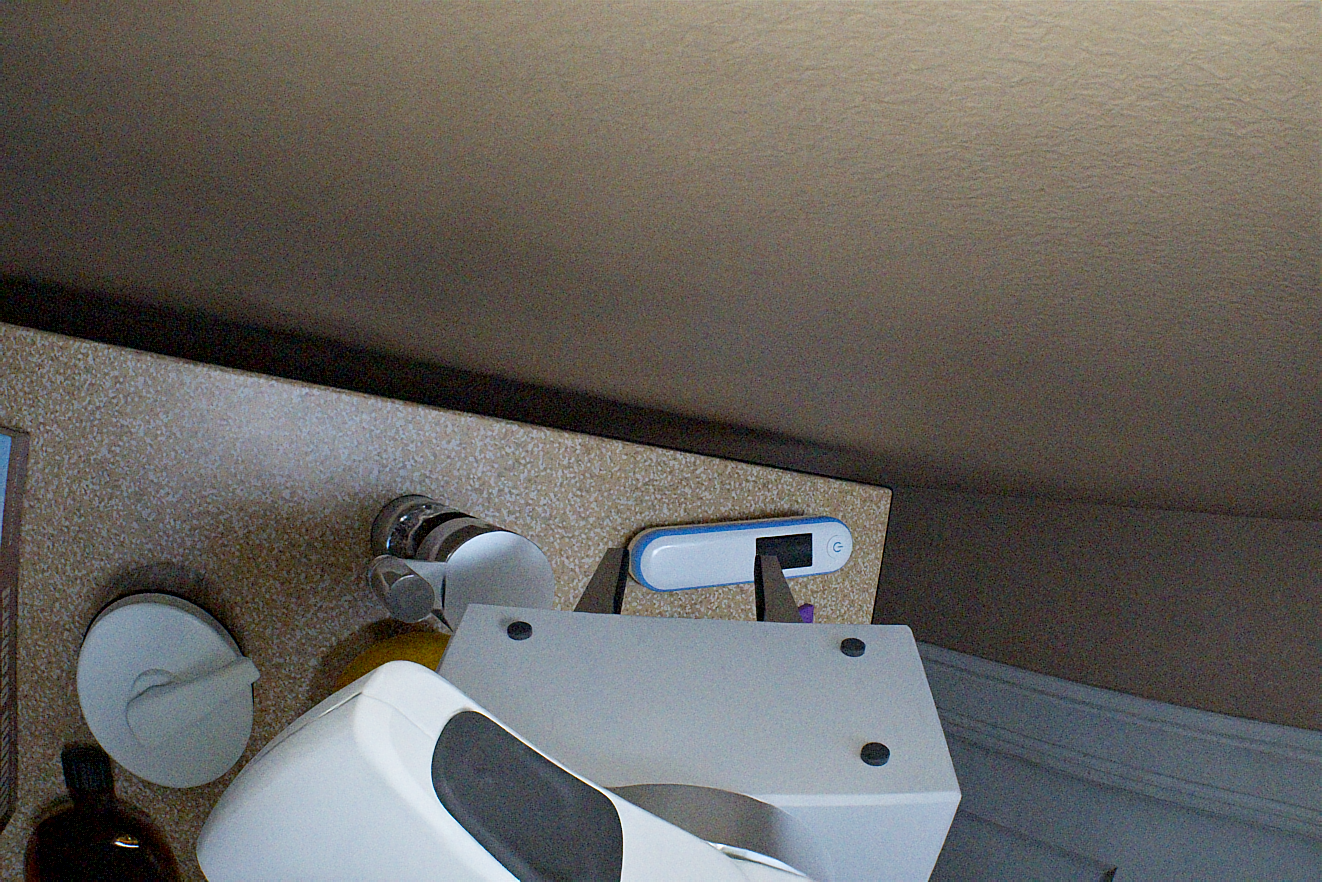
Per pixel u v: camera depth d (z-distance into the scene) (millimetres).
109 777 340
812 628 204
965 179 113
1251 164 81
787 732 169
